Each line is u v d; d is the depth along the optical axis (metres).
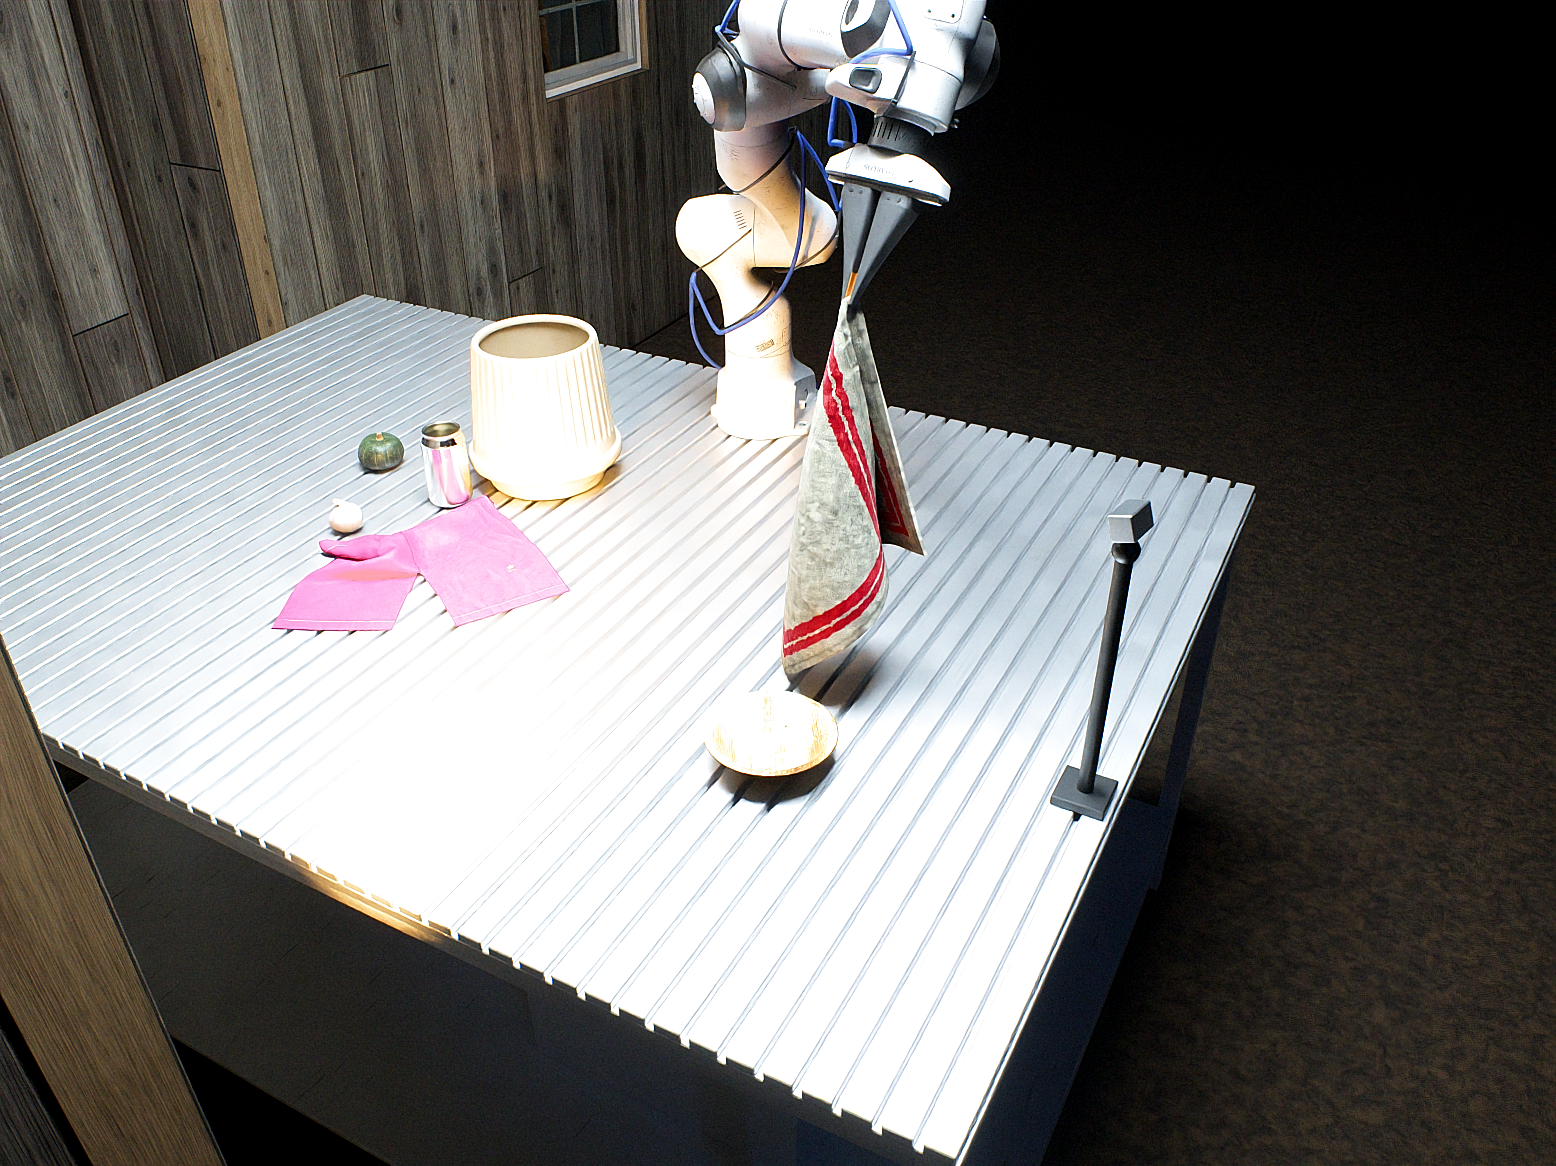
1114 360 4.711
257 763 1.423
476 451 1.930
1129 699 1.537
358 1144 1.743
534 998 1.795
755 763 1.425
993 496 1.953
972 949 1.217
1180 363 4.692
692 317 2.082
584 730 1.476
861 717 1.498
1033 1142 1.748
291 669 1.573
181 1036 1.886
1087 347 4.816
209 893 2.134
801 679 1.580
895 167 1.261
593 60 4.233
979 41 1.332
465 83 3.606
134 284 3.438
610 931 1.220
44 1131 1.036
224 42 2.872
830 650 1.462
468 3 3.531
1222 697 2.994
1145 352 4.779
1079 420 4.272
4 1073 0.987
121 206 3.326
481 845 1.317
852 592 1.429
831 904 1.250
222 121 2.998
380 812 1.357
